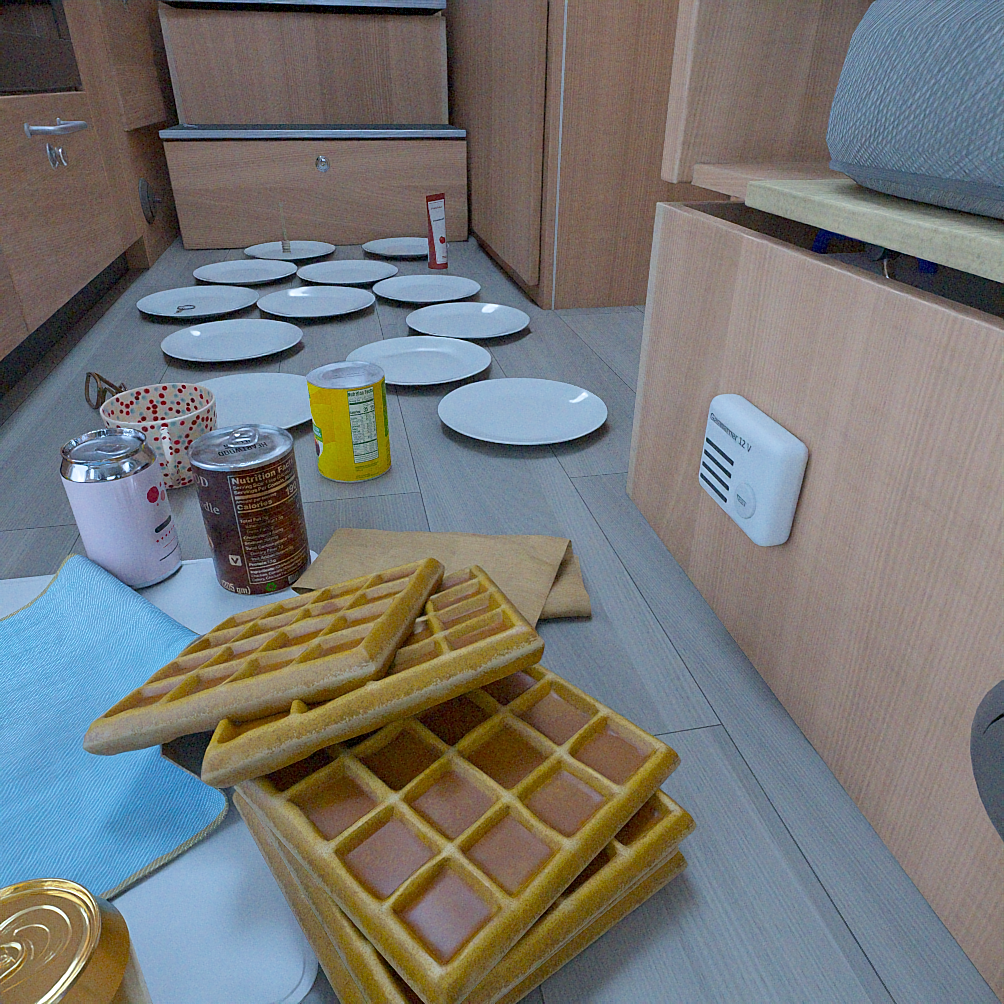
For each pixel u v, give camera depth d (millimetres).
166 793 414
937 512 335
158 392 755
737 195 502
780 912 362
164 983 329
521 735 382
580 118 1162
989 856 325
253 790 347
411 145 1708
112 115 1348
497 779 359
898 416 353
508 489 732
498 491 729
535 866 320
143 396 749
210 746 336
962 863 341
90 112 1229
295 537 573
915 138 340
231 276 1469
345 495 719
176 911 357
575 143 1178
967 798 334
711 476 496
